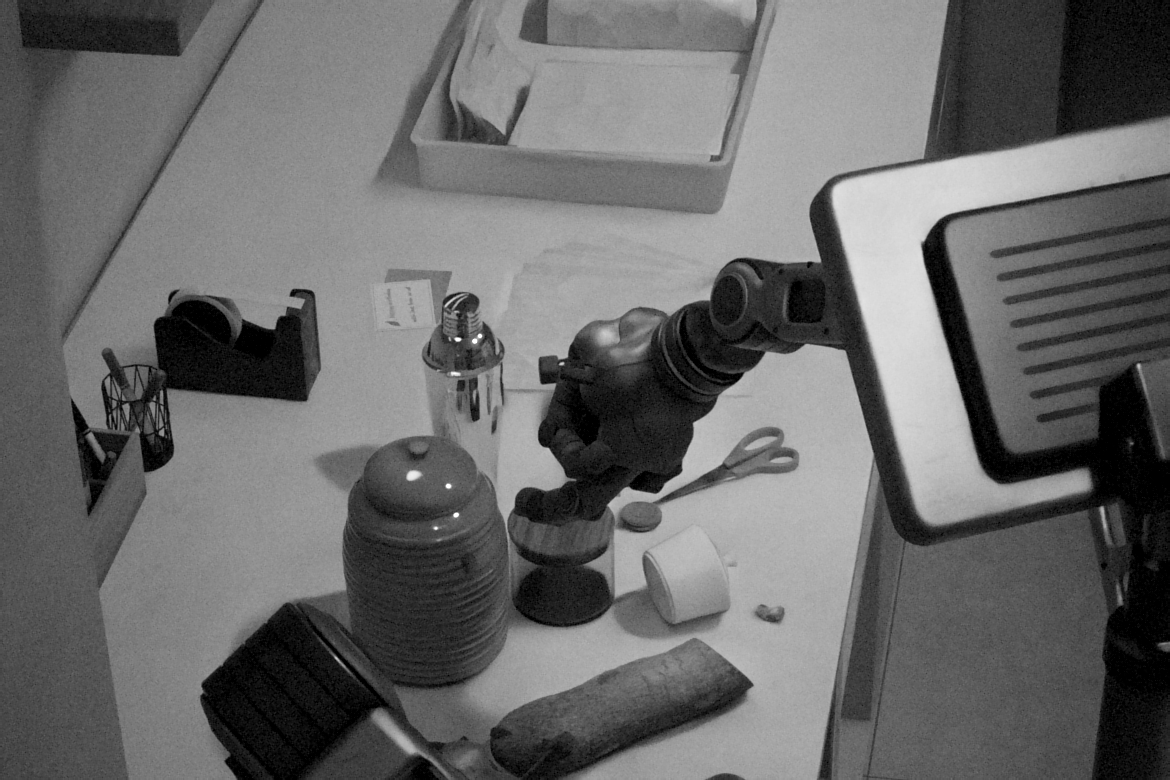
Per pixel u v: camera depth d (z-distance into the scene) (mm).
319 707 1903
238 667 1924
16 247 2290
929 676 4345
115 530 3124
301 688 1903
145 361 3440
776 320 2488
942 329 1628
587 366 2617
